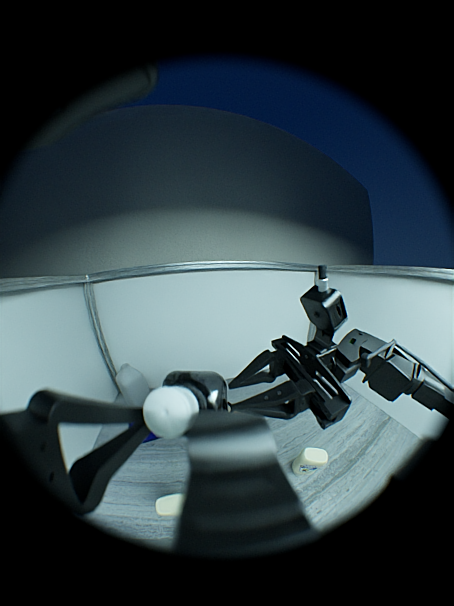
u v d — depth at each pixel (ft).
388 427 0.664
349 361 0.382
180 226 2.061
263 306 2.129
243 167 2.005
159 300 1.749
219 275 1.861
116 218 1.735
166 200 1.884
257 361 0.580
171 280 1.729
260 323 2.187
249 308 2.078
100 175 1.401
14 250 1.068
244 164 1.990
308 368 0.480
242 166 1.995
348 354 0.404
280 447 1.008
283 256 2.652
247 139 1.821
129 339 1.757
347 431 0.912
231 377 2.318
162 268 1.598
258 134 1.816
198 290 1.842
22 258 1.205
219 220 2.189
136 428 0.183
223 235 2.271
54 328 0.847
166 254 2.116
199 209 2.061
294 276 2.151
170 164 1.701
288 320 2.323
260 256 2.527
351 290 1.603
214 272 1.836
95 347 1.500
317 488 0.480
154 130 1.367
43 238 1.327
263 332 2.244
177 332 1.904
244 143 1.842
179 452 1.021
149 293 1.696
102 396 1.369
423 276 0.576
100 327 1.590
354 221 3.089
